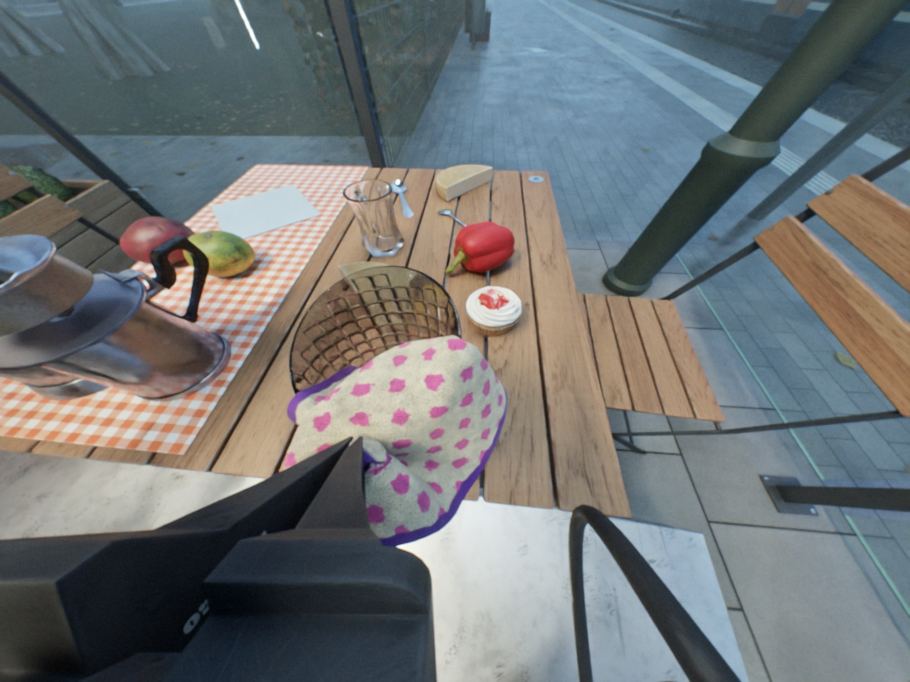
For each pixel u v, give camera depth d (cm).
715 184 83.9
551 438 26.0
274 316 35.7
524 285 38.2
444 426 12.7
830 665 61.6
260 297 37.7
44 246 18.3
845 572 70.8
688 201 91.1
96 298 22.5
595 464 24.4
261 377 30.6
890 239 37.3
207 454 25.6
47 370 26.3
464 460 14.7
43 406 28.7
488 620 25.1
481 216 49.0
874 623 65.3
